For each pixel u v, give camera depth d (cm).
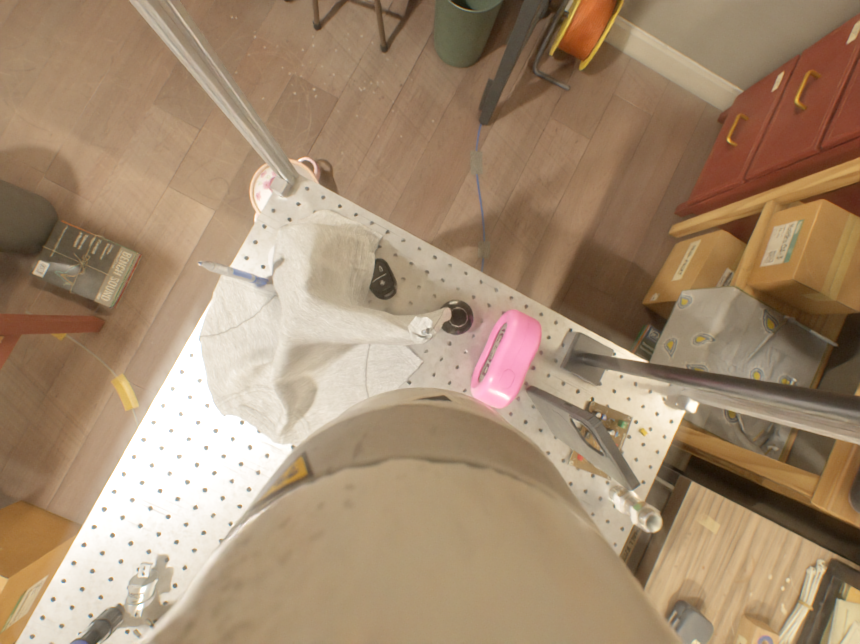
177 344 118.0
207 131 120.9
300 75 124.2
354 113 125.5
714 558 54.2
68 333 115.1
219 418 44.5
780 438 95.1
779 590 55.0
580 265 131.3
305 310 31.8
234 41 122.6
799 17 103.0
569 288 130.6
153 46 120.1
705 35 118.3
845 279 85.5
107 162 117.7
